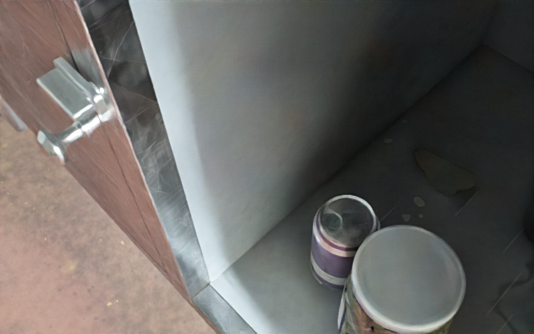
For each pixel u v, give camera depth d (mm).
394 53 614
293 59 469
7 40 498
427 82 753
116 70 332
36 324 792
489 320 592
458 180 692
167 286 818
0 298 816
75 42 326
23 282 829
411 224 661
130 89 350
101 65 321
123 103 353
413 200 679
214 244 574
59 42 356
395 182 695
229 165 498
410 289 445
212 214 531
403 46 621
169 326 784
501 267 626
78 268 839
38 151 968
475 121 745
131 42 327
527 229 631
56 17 324
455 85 783
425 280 449
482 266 627
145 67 348
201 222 525
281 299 614
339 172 706
